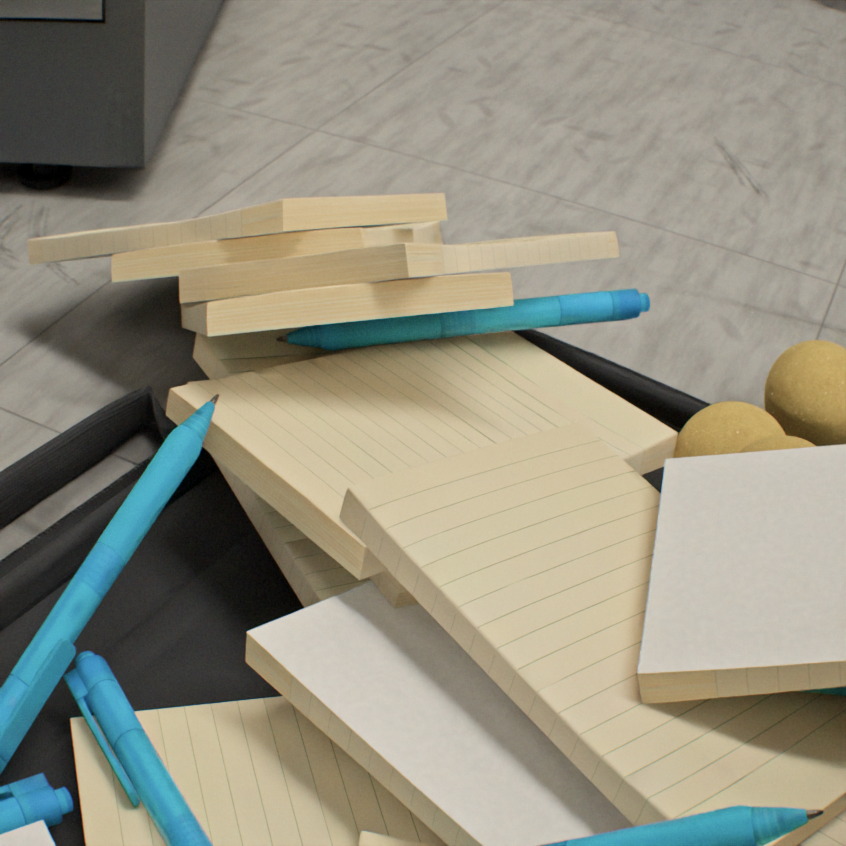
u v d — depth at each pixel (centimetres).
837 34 104.9
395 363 49.8
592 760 33.4
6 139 68.0
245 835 36.1
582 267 68.2
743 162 81.1
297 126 79.3
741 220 74.5
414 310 44.1
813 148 84.3
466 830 33.1
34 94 66.8
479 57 91.1
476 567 37.7
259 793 37.3
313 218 49.6
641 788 32.5
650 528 41.5
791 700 36.8
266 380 46.4
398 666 38.1
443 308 44.3
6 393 55.5
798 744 35.3
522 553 38.7
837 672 33.3
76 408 55.1
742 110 88.1
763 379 61.4
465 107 83.6
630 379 56.2
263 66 86.7
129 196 70.5
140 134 67.9
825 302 67.8
